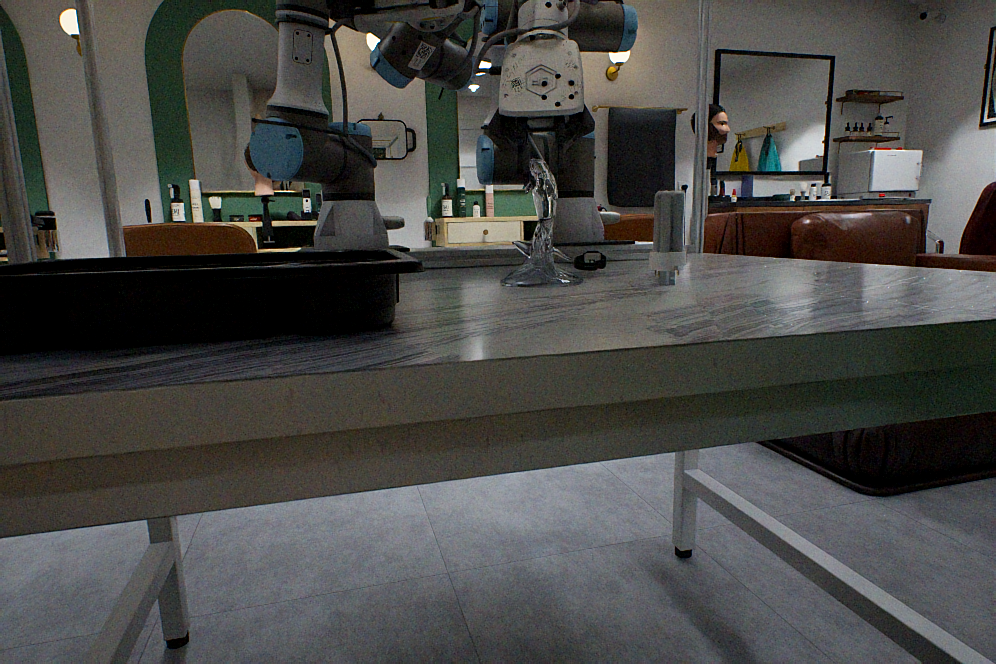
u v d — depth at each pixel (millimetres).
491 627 1198
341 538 1555
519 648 1136
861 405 412
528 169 714
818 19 4298
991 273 730
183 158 3378
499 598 1290
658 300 554
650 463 1989
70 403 280
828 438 1829
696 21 4060
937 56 4379
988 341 418
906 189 4282
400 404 320
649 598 1278
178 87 3314
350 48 3527
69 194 3281
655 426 374
